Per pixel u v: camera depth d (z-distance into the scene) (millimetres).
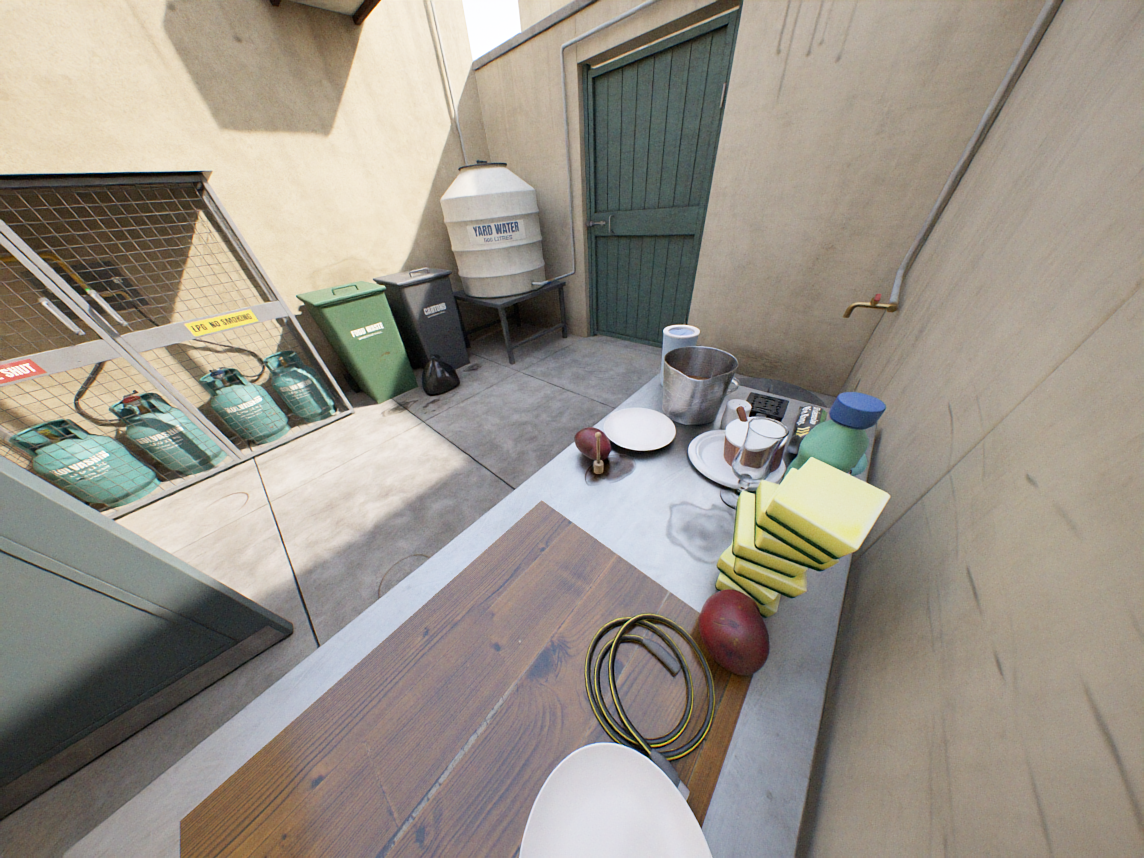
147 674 939
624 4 1833
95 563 760
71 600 762
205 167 1865
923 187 1459
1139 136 307
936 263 993
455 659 391
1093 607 158
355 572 1387
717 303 2331
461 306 3417
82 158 1583
